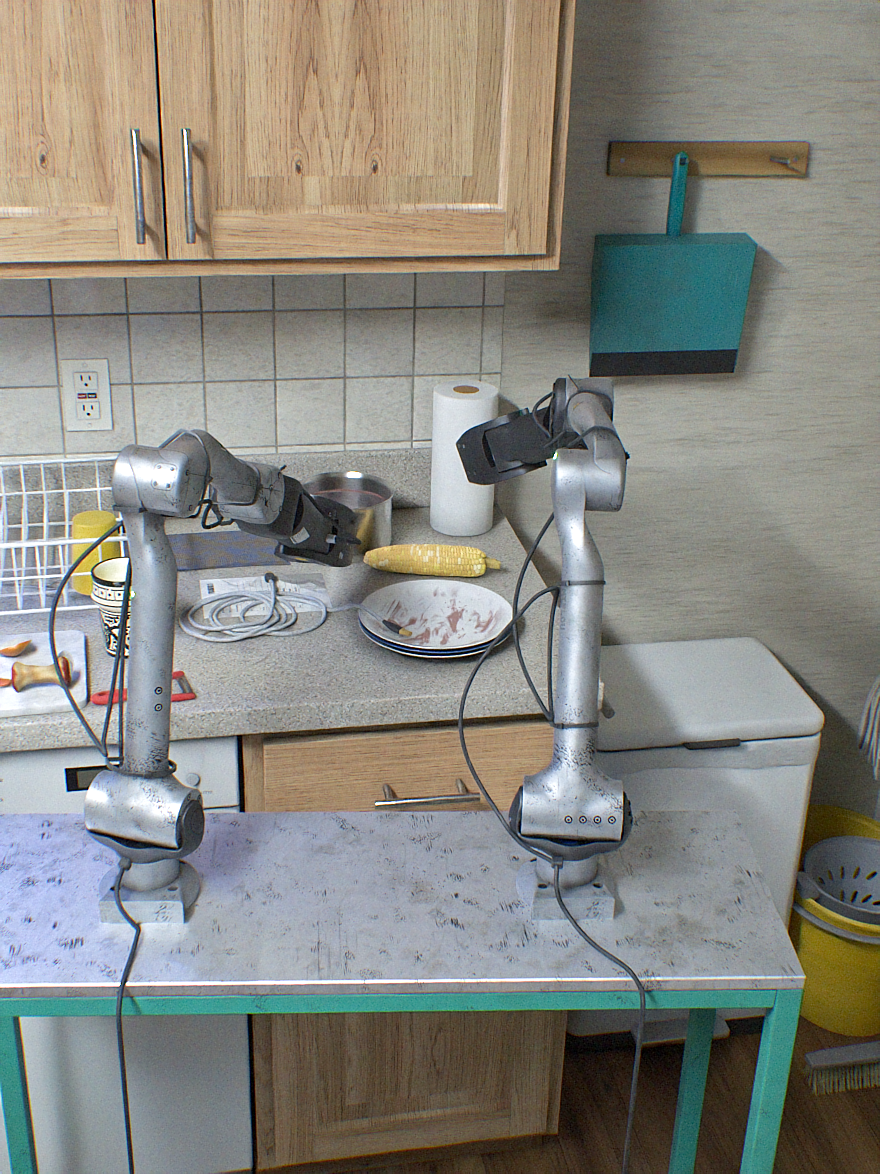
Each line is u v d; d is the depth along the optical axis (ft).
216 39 5.686
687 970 4.783
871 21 7.169
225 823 5.478
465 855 5.332
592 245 7.393
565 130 6.125
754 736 7.544
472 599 6.583
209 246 5.994
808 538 8.369
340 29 5.733
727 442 8.010
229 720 5.797
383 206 6.073
